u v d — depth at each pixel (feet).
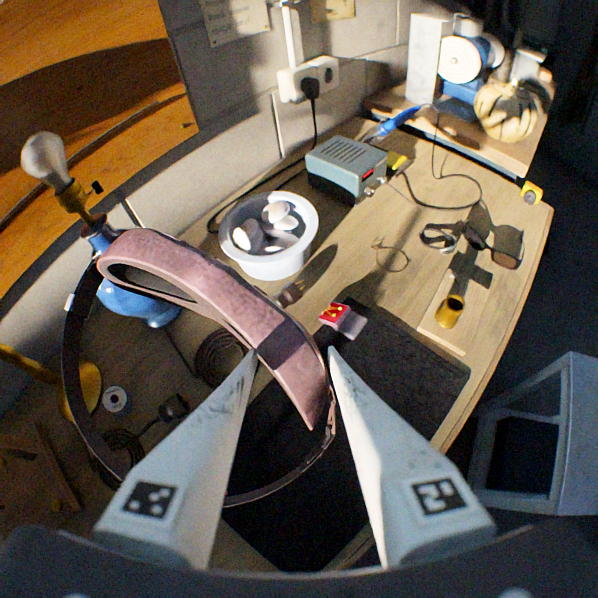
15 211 1.034
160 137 1.479
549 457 2.401
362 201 2.053
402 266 1.771
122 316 1.804
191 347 1.641
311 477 1.227
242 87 1.727
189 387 1.520
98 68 0.960
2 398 1.424
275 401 1.429
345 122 2.752
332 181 2.004
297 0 1.476
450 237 1.796
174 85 1.327
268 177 2.317
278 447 1.313
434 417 1.297
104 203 1.511
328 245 1.909
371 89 2.727
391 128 1.980
